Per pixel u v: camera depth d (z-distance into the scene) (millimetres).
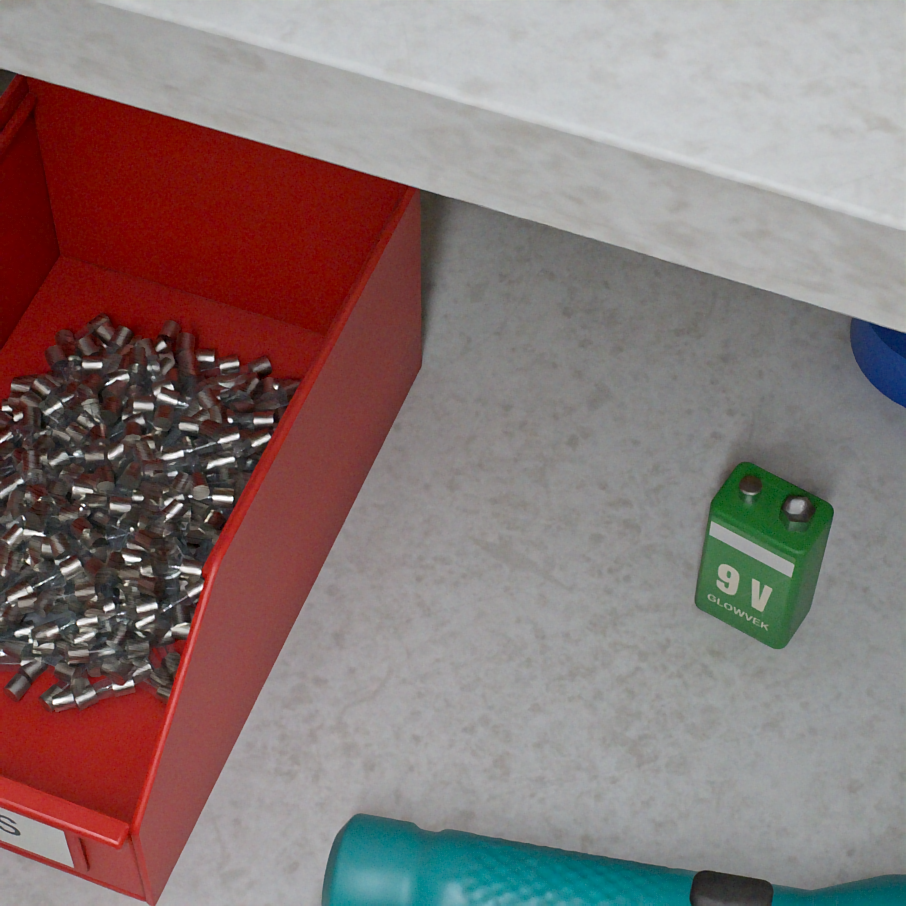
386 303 589
